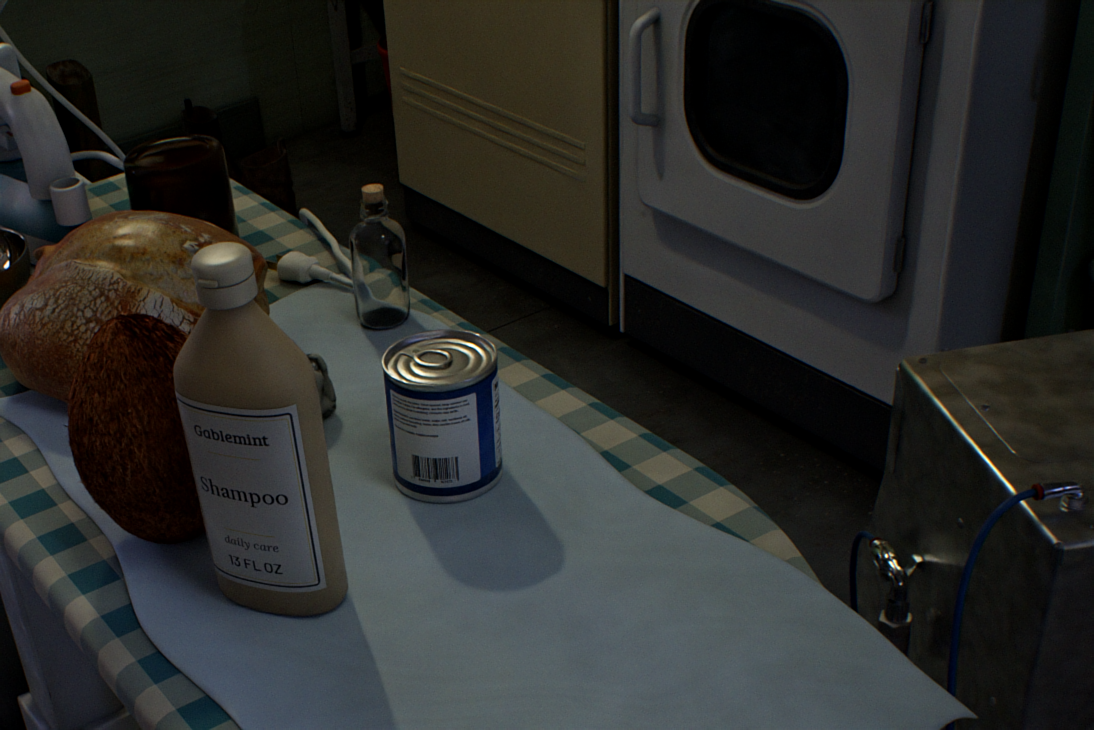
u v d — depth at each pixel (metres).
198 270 0.745
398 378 0.887
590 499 0.908
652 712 0.755
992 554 0.982
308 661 0.821
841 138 2.099
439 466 0.908
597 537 0.877
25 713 2.030
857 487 2.363
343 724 0.778
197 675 0.823
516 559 0.870
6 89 1.221
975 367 1.060
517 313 2.960
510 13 2.686
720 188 2.353
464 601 0.845
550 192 2.787
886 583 1.171
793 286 2.344
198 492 0.835
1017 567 0.950
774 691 0.756
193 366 0.778
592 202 2.687
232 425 0.783
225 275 0.741
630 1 2.420
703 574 0.837
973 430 1.000
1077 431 0.983
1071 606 0.923
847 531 2.278
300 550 0.821
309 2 3.714
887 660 0.763
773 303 2.398
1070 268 2.070
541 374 1.034
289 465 0.789
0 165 1.290
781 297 2.377
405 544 0.896
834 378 2.353
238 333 0.759
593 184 2.665
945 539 1.051
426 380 0.889
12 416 1.079
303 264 1.181
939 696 0.745
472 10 2.783
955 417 1.015
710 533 0.865
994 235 2.081
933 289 2.103
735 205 2.338
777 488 2.388
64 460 1.021
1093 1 1.873
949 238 2.043
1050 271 2.077
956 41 1.917
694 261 2.527
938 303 2.103
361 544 0.901
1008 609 0.971
